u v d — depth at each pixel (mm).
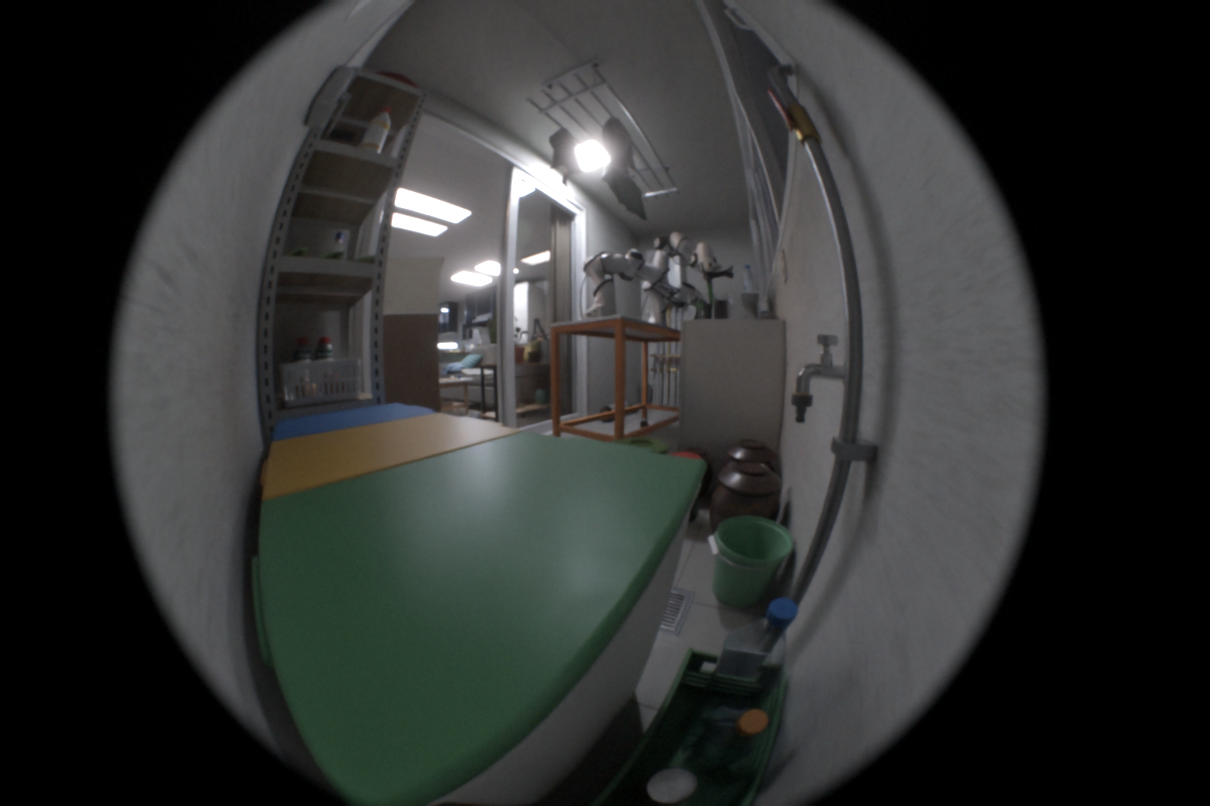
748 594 459
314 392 517
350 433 348
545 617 90
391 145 855
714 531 725
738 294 2972
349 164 475
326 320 846
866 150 107
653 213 2826
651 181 2172
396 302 1472
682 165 1847
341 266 509
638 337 2124
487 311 6176
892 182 92
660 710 198
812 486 450
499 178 2103
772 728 113
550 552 135
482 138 1304
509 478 232
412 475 224
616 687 155
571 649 74
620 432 1254
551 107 1033
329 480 187
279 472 176
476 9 342
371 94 407
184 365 51
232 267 125
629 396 3496
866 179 137
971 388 53
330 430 358
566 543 143
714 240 3015
